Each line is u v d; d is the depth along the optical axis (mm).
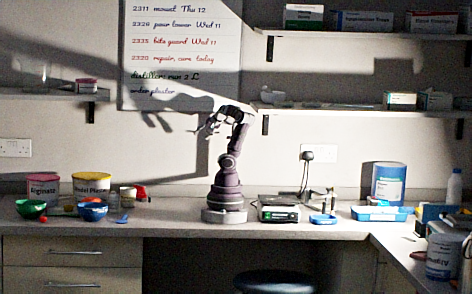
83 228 4110
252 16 4524
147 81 4562
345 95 4631
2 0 4456
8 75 4538
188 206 4519
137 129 4626
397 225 4275
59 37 4507
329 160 4695
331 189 4484
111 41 4522
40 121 4596
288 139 4670
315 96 4626
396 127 4679
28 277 4192
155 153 4657
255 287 4230
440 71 4624
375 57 4594
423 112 4387
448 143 4709
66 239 4159
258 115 4635
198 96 4590
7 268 4178
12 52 4514
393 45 4585
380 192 4547
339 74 4606
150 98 4582
